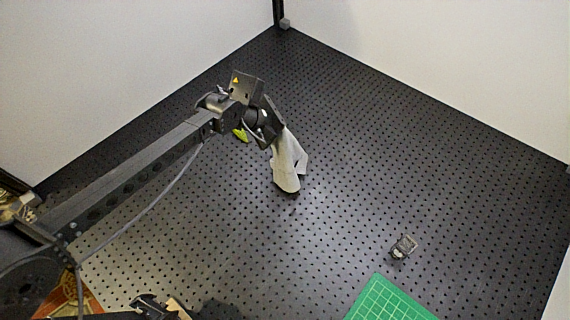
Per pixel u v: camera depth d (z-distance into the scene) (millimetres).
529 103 963
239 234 908
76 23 841
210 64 1310
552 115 940
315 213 934
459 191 964
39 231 324
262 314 784
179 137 486
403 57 1160
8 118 843
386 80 1249
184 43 1149
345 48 1326
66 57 869
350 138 1089
